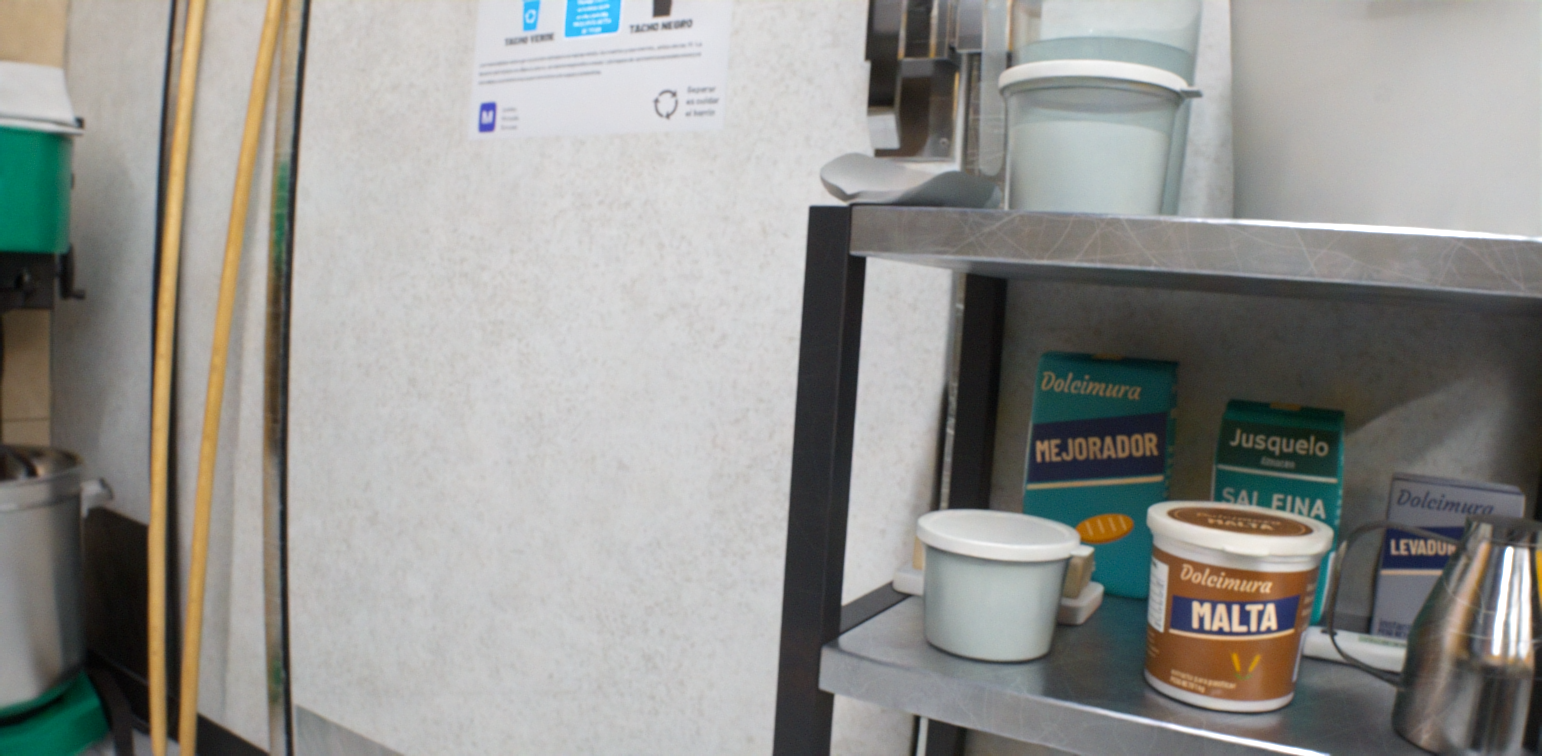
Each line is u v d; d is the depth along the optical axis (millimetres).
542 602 1195
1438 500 683
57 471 1630
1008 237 581
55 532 1453
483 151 1217
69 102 1497
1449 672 500
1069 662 642
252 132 1412
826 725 671
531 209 1181
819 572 647
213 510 1552
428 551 1290
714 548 1073
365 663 1367
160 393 1523
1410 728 520
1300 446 732
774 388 1031
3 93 1407
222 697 1572
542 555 1192
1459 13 503
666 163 1086
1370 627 738
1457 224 517
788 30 1009
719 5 1046
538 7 1167
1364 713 564
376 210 1317
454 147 1241
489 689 1247
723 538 1067
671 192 1084
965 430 901
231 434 1515
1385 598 703
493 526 1230
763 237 1031
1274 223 511
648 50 1092
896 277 963
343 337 1359
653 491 1109
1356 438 779
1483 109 505
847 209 629
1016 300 913
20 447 1634
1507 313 680
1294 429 735
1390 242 483
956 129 929
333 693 1409
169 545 1623
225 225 1507
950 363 956
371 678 1363
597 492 1147
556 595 1184
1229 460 755
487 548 1236
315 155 1381
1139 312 860
